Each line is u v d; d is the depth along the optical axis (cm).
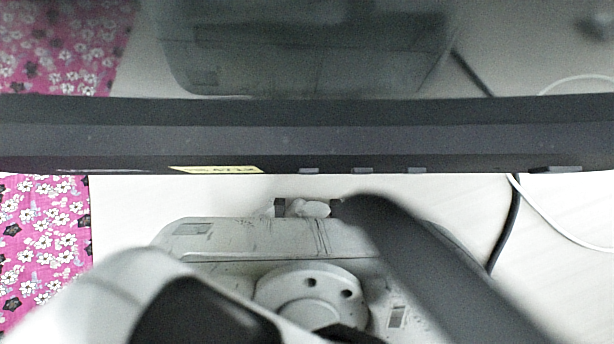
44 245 21.3
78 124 10.0
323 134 10.1
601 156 10.7
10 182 22.2
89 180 22.4
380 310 9.8
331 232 14.8
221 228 14.8
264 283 10.3
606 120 10.1
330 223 15.7
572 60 5.2
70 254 21.2
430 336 10.5
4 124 10.0
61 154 9.8
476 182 22.7
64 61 5.1
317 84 6.2
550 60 5.2
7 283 20.7
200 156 10.2
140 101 7.3
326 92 6.7
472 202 22.4
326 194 22.4
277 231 14.7
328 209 19.7
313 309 10.5
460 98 7.2
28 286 20.7
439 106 7.9
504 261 21.5
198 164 12.2
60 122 9.7
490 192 22.6
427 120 9.4
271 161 11.5
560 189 22.7
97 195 22.2
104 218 21.9
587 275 21.4
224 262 12.4
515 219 21.6
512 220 21.6
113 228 21.7
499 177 22.8
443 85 6.3
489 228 22.0
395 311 9.8
